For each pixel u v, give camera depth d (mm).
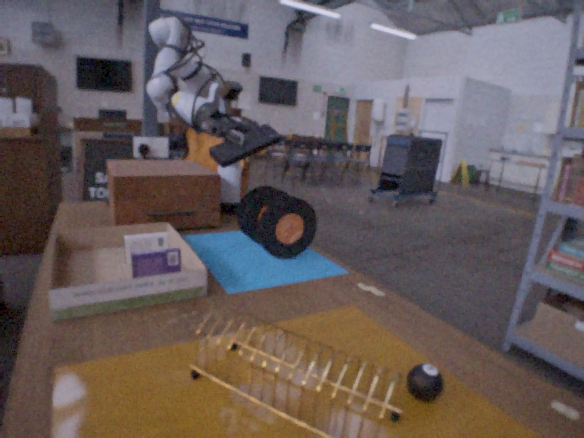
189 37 1073
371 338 646
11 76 6613
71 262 848
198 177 1154
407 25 11285
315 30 10273
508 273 2964
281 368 548
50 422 397
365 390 510
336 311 736
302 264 973
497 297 2489
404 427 443
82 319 626
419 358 593
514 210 5797
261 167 8647
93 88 7836
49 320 609
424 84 9038
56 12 7109
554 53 7962
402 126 9687
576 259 1555
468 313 2237
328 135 11515
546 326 1656
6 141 2333
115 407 436
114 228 963
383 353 603
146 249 888
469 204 5998
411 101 9437
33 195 2508
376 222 4341
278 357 574
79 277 775
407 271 2877
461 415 466
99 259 883
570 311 1839
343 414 462
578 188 1542
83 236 924
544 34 8108
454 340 654
